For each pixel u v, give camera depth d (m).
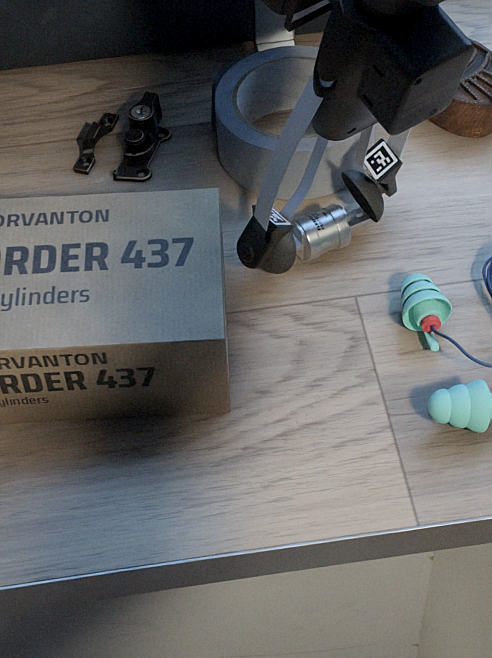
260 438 0.715
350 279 0.790
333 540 0.671
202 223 0.730
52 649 0.754
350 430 0.717
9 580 0.664
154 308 0.689
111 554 0.671
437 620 0.961
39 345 0.676
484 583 0.979
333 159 0.814
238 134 0.815
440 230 0.814
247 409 0.729
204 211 0.736
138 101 0.908
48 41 0.913
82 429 0.724
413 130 0.876
